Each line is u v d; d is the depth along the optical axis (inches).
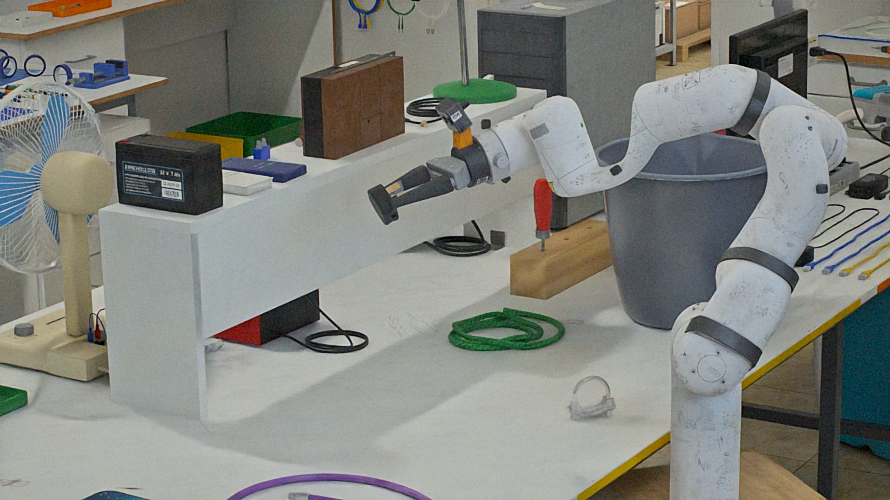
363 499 116.43
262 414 129.34
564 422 127.05
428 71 294.74
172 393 129.15
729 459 118.59
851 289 150.90
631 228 140.93
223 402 131.47
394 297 151.34
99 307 150.44
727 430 118.00
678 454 118.95
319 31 298.56
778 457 207.72
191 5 296.80
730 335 113.02
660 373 134.93
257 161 136.57
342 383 134.39
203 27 299.69
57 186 135.09
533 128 122.23
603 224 157.90
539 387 132.96
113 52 258.69
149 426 127.69
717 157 148.32
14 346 137.71
